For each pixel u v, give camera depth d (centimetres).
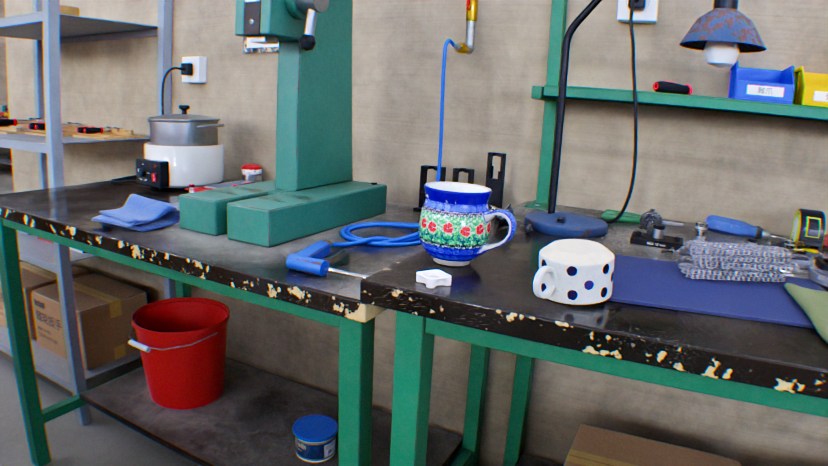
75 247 111.2
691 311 60.6
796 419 112.9
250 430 143.9
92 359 173.4
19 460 142.4
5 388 178.3
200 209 103.0
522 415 136.7
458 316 62.1
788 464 114.9
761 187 109.8
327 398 164.3
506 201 135.9
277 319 175.7
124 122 195.3
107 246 98.0
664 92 105.6
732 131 110.7
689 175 116.2
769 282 72.2
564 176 128.6
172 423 142.9
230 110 170.4
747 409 117.6
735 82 96.4
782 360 48.2
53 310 175.5
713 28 81.6
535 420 141.8
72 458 146.9
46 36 138.7
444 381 152.1
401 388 72.1
